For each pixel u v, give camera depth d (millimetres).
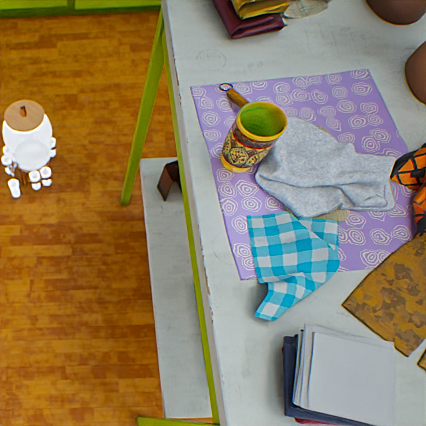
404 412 477
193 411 976
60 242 1470
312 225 554
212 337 525
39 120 1264
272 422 478
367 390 435
